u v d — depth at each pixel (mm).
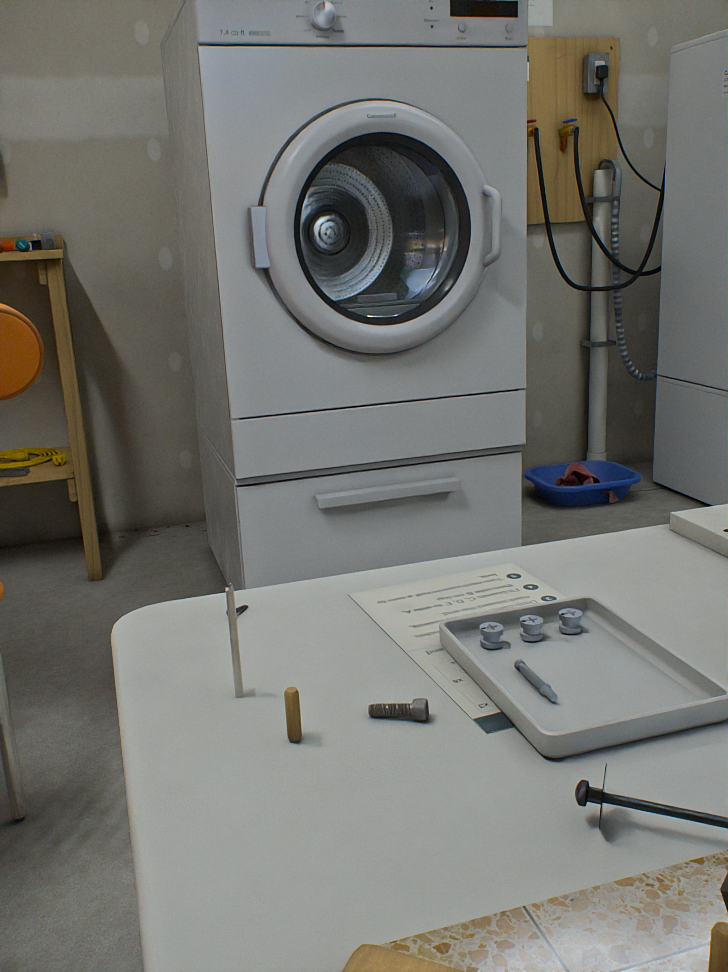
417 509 2128
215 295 1920
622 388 3272
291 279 1845
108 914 1247
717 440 2731
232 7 1729
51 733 1712
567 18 2883
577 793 410
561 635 594
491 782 449
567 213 3025
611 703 509
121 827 1430
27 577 2511
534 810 426
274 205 1803
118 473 2822
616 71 2954
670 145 2773
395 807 434
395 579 711
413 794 443
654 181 3109
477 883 381
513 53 1911
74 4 2477
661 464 3019
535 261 3054
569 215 3029
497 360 2073
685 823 412
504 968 336
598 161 3012
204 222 1943
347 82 1828
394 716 509
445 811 429
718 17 3030
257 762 476
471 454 2134
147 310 2728
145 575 2483
